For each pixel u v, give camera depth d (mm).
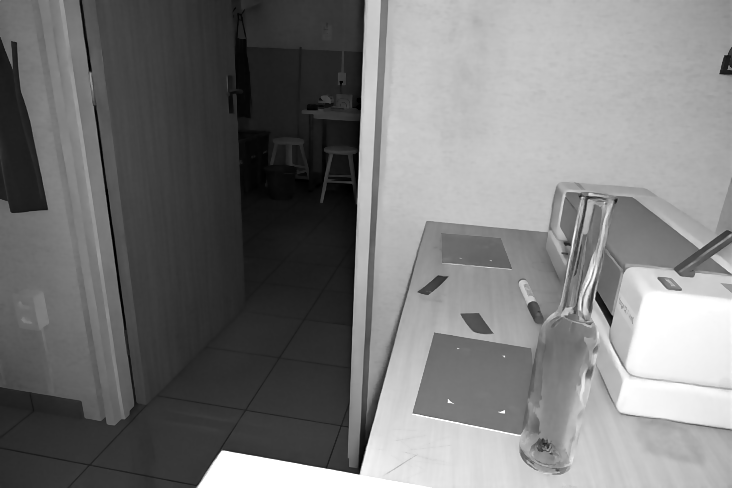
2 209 1458
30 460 1494
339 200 4460
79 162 1372
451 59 1106
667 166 1097
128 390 1701
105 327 1551
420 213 1233
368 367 1504
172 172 1729
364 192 1231
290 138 4794
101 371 1581
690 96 1045
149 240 1647
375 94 1150
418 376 604
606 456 491
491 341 689
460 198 1203
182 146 1770
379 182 1325
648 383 528
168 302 1797
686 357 508
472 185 1188
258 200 4341
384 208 1246
